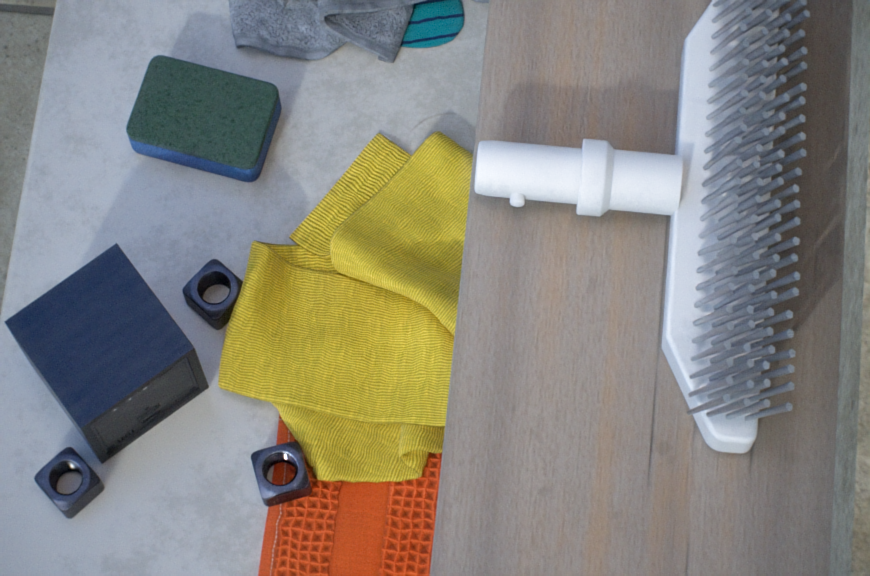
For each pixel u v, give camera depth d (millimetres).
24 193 1503
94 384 1363
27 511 1427
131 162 1509
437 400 1424
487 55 1126
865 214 787
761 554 1036
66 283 1385
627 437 1056
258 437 1442
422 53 1533
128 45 1539
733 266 1027
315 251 1476
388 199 1484
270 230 1490
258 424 1445
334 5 1506
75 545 1419
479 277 1085
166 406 1435
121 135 1516
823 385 1064
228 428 1444
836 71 1120
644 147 1107
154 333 1373
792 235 1090
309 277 1471
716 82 1085
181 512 1425
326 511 1421
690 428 1057
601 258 1087
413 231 1470
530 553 1038
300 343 1449
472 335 1075
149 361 1367
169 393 1417
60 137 1516
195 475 1434
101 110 1522
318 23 1529
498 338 1074
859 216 801
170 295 1476
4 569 1414
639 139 1109
